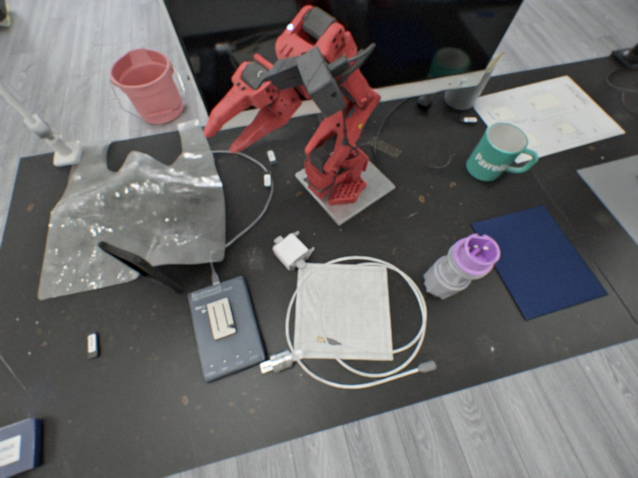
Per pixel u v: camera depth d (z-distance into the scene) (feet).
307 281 1.821
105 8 7.286
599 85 2.591
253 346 1.575
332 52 1.042
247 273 1.845
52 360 1.627
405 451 3.473
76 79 6.186
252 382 1.585
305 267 1.860
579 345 1.672
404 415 3.628
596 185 2.131
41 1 7.404
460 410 3.653
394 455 3.456
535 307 1.752
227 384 1.580
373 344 1.665
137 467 1.426
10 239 1.937
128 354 1.641
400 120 2.403
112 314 1.734
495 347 1.665
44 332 1.689
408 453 3.465
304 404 1.542
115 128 5.608
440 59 1.770
